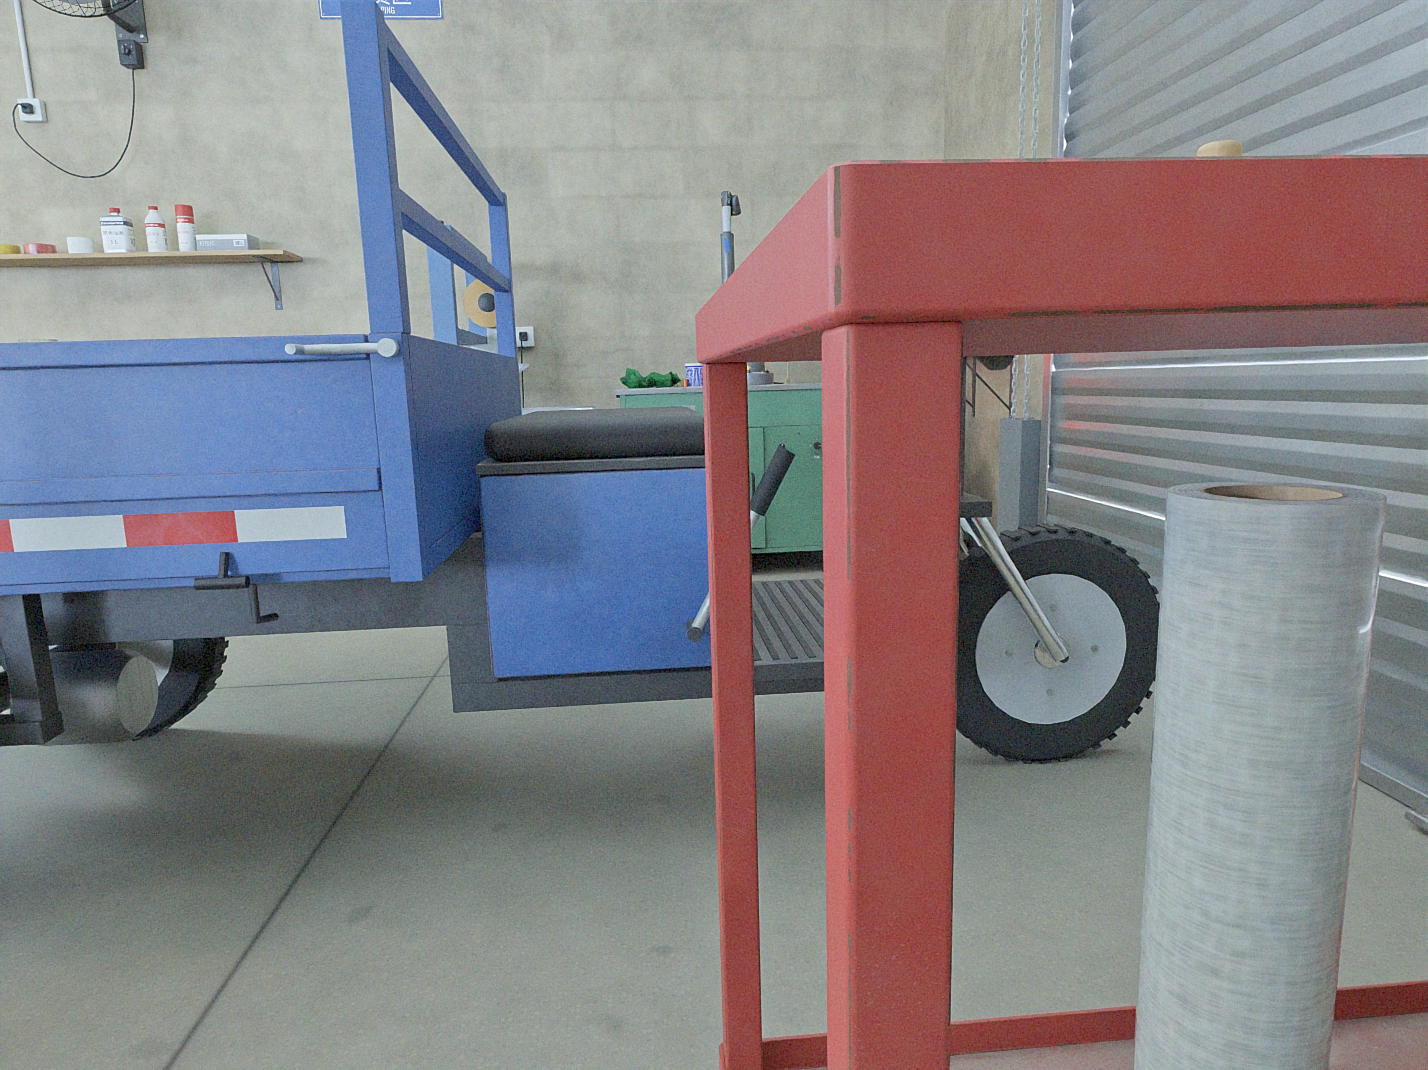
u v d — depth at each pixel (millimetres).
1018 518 3075
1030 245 209
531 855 1512
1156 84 2306
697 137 3891
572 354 4002
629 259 3953
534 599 1389
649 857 1494
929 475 221
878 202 205
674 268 3976
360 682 2438
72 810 1729
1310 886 560
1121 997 1127
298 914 1361
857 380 215
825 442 241
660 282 3981
